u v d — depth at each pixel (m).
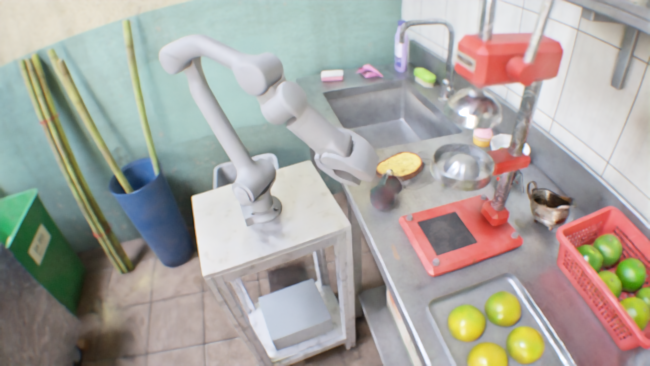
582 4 0.419
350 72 1.447
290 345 1.234
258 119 1.660
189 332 1.448
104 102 1.362
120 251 1.650
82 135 1.420
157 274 1.714
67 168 1.324
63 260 1.505
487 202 0.703
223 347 1.390
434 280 0.635
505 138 0.920
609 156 0.631
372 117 1.452
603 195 0.654
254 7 1.310
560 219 0.645
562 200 0.681
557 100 0.754
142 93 1.399
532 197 0.711
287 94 0.597
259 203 0.845
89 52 1.201
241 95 1.554
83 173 1.544
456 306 0.583
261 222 0.860
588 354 0.471
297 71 1.554
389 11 1.468
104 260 1.800
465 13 1.025
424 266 0.651
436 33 1.244
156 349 1.377
